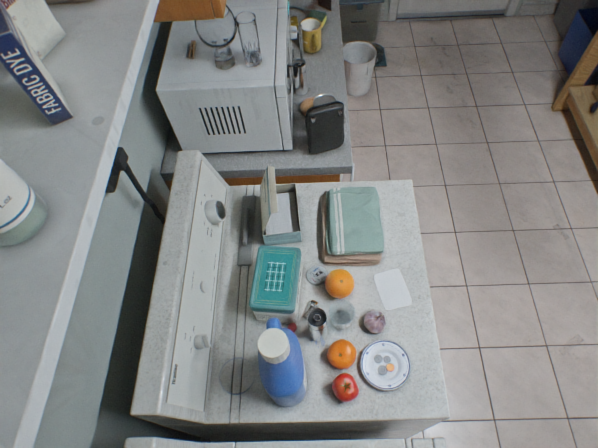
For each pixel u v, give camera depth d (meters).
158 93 1.151
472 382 1.864
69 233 0.394
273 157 1.365
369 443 0.939
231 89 1.144
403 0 3.045
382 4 3.067
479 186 2.385
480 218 2.281
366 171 2.468
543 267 2.124
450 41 3.025
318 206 1.258
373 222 1.155
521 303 2.035
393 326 1.069
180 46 1.232
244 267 1.168
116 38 0.539
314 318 0.967
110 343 1.009
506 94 2.739
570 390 1.831
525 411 1.796
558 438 1.741
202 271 1.071
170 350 0.895
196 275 1.041
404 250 1.175
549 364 1.888
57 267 0.377
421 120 2.652
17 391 0.324
